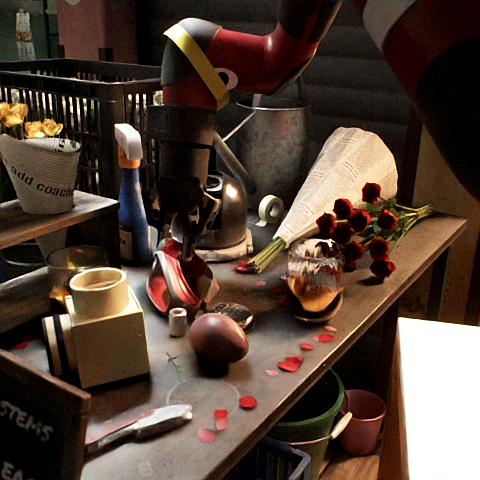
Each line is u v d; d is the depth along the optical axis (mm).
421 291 1445
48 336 652
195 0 1771
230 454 584
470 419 623
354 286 948
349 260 968
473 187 432
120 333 663
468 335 788
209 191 1017
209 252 1016
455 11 398
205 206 880
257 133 1244
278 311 862
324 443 1266
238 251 1031
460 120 408
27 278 917
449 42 401
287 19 809
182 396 666
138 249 991
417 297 1455
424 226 1228
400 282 967
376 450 1468
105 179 1212
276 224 1216
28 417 473
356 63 1547
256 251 1076
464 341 773
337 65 1576
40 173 788
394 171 1194
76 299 659
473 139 406
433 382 685
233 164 1196
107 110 1153
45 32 3714
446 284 1403
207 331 702
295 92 1669
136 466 563
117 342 665
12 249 1063
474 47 393
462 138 413
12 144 766
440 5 402
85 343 651
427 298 1441
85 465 562
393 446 860
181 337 787
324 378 1370
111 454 577
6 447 490
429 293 1340
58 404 452
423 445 584
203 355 709
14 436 484
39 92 1248
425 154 1344
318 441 1181
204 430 612
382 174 1175
